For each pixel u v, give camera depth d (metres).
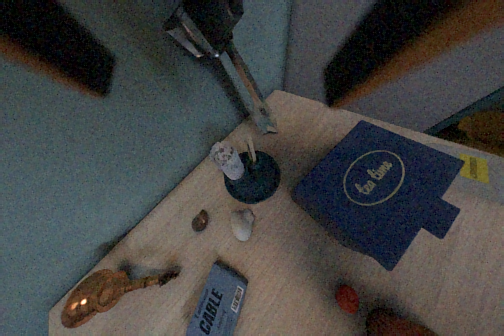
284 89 0.466
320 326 0.168
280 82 0.431
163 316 0.208
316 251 0.205
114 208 0.239
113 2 0.123
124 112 0.174
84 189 0.188
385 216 0.148
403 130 0.266
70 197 0.181
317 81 0.369
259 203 0.259
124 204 0.250
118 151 0.193
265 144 0.325
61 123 0.139
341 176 0.179
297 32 0.314
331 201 0.167
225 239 0.241
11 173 0.133
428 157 0.167
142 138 0.208
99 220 0.230
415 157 0.170
